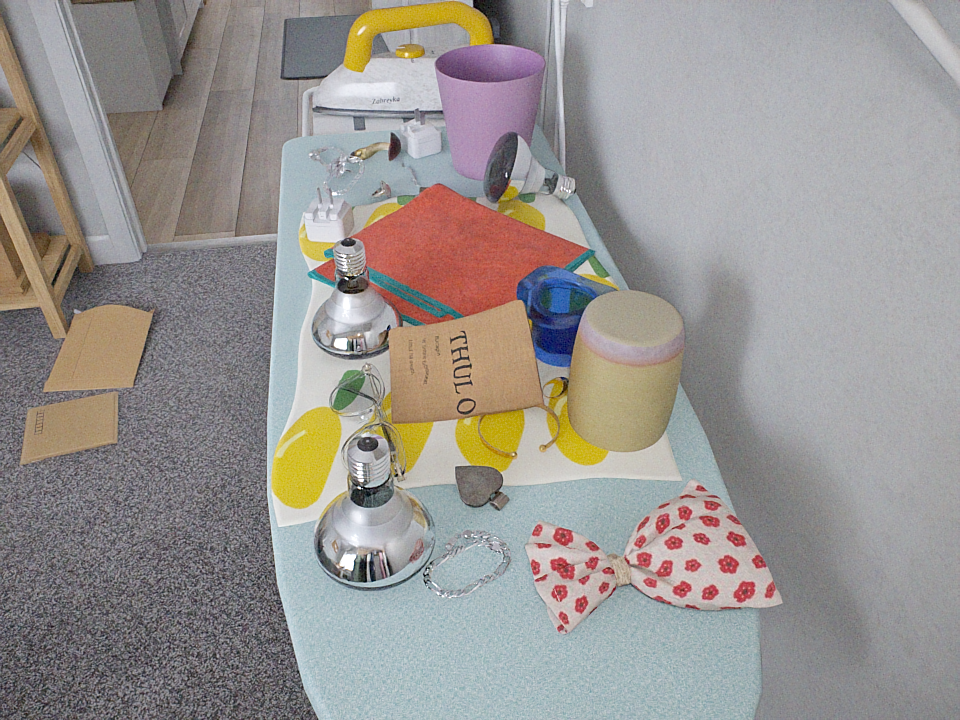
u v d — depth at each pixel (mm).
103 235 2483
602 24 974
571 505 591
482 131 943
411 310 775
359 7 4636
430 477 611
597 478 611
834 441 568
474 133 948
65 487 1813
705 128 719
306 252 869
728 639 506
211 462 1864
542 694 479
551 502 593
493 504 590
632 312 596
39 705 1420
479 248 853
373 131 1117
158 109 3487
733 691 480
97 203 2426
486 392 665
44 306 2172
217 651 1491
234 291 2411
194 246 2607
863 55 492
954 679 474
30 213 2415
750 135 640
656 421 613
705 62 706
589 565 510
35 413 1992
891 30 466
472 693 480
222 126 3354
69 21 2155
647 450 631
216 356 2169
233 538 1691
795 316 601
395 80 1151
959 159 424
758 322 659
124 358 2136
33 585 1613
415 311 773
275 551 566
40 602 1582
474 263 830
